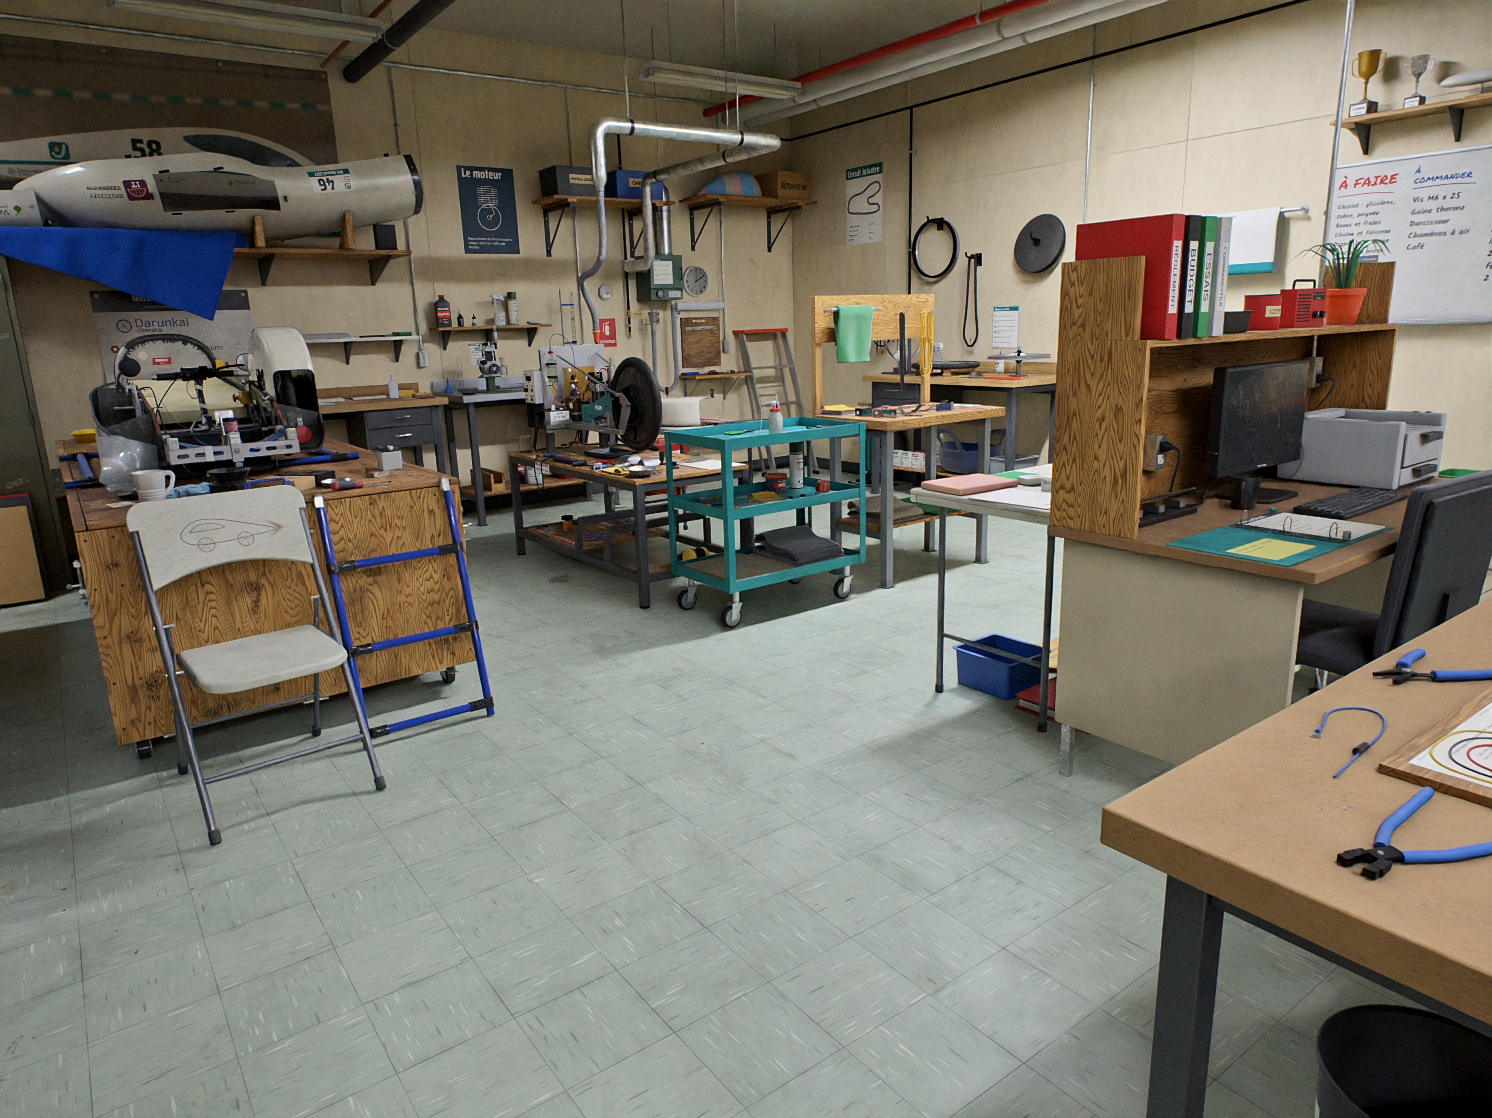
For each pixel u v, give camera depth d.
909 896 2.205
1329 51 4.815
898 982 1.922
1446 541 2.216
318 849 2.495
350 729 3.248
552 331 7.206
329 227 5.735
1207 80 5.317
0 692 3.710
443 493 3.298
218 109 5.694
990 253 6.697
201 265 5.342
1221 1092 1.626
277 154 5.915
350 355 6.303
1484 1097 1.083
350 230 5.683
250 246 5.603
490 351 6.546
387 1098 1.674
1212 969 1.025
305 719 3.346
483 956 2.045
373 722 3.300
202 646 2.975
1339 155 4.856
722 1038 1.788
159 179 5.584
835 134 7.732
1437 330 4.643
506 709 3.373
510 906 2.219
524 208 6.912
